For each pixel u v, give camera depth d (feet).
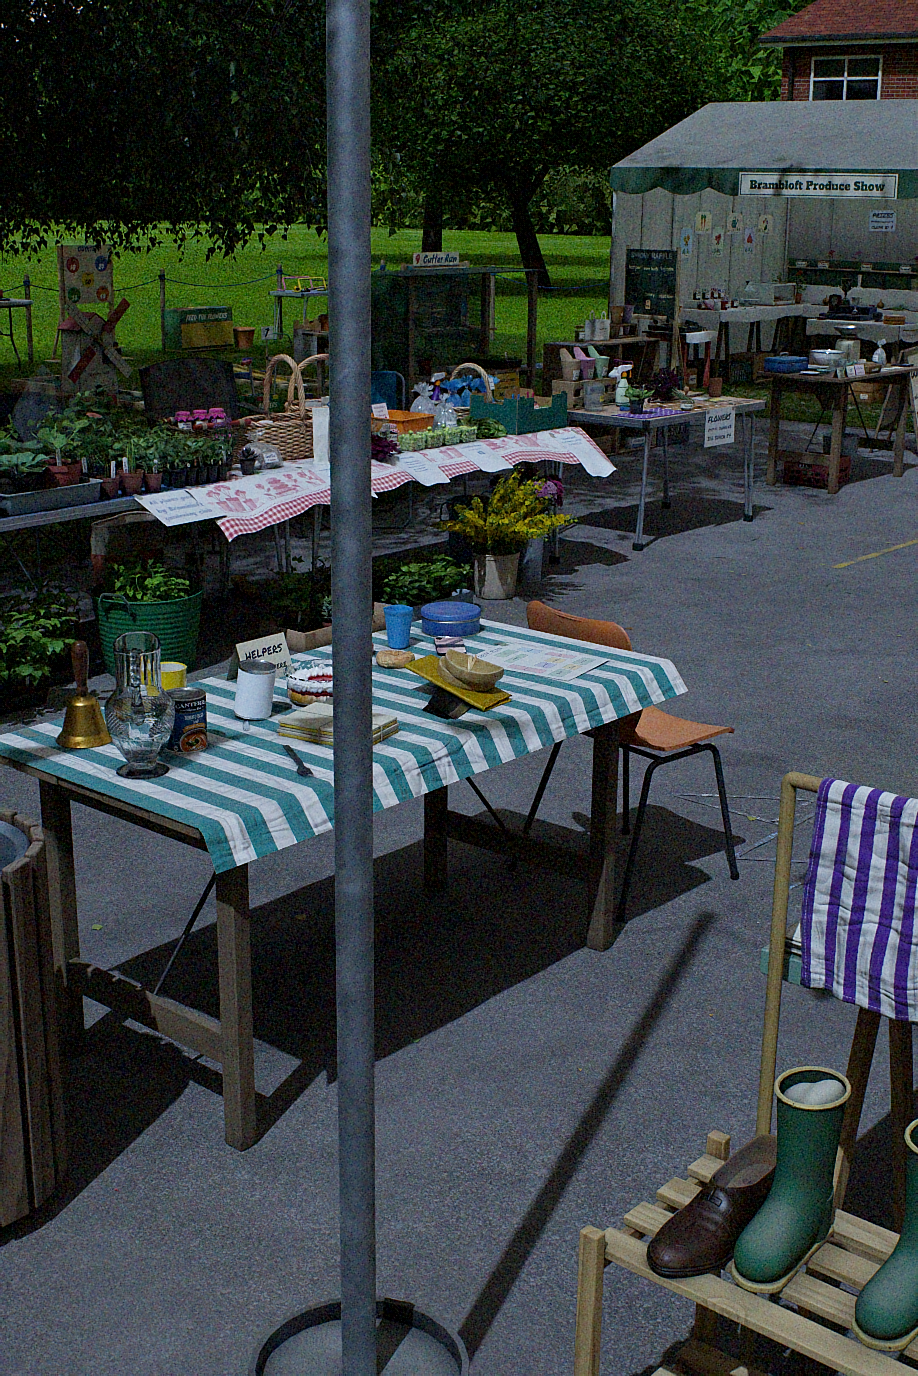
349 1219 7.219
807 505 33.652
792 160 46.958
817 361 36.257
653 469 37.737
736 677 21.674
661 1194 7.810
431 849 14.842
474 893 14.948
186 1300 9.404
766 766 18.332
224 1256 9.804
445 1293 9.500
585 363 29.748
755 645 23.212
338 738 6.600
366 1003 6.932
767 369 35.014
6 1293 9.431
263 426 23.491
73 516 20.166
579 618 14.063
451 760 11.334
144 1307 9.337
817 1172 7.225
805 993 13.137
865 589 26.576
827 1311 6.984
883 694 21.014
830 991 7.697
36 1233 9.987
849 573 27.680
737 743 19.085
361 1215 7.209
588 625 14.021
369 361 6.214
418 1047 12.251
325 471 23.083
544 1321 9.269
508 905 14.705
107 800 10.341
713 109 52.805
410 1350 7.753
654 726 15.099
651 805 17.133
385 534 30.321
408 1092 11.636
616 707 12.712
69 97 31.643
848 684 21.424
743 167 47.344
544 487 25.932
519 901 14.790
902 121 47.701
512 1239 10.004
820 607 25.384
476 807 17.024
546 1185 10.558
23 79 31.078
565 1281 9.617
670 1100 11.567
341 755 6.613
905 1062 9.221
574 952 13.812
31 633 19.408
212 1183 10.531
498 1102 11.521
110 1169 10.662
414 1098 11.560
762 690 21.123
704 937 14.113
